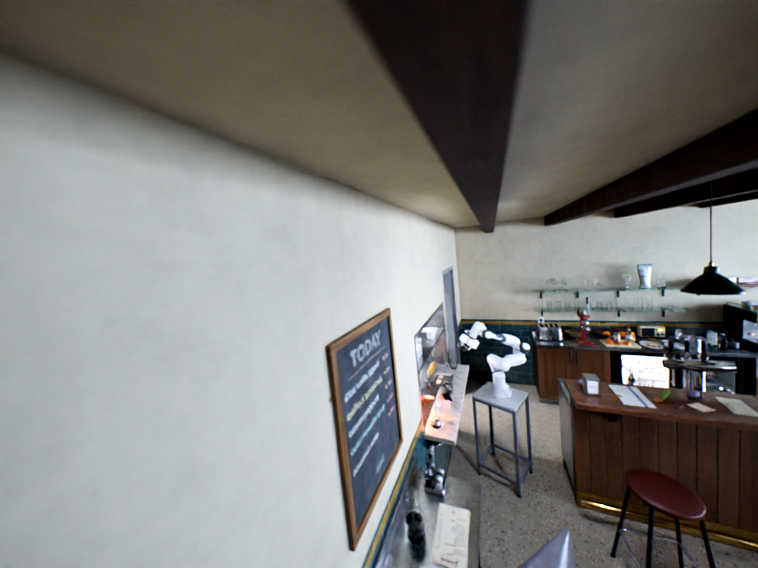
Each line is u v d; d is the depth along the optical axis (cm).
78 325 39.1
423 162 94.8
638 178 139.8
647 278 339.8
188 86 44.3
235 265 63.5
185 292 52.8
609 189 174.1
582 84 55.6
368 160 87.2
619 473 211.2
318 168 89.9
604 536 203.4
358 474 108.4
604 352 333.6
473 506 147.5
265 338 70.3
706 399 190.0
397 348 161.6
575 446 221.8
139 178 47.0
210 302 57.3
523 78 51.4
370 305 130.5
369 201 137.0
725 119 83.2
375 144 75.1
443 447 264.7
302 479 79.8
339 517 95.9
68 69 38.3
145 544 44.6
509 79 27.2
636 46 45.6
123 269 44.2
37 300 35.7
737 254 314.5
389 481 138.5
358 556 106.1
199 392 54.1
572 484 248.4
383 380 137.3
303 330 84.3
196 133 56.8
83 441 38.8
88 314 40.1
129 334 44.4
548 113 67.0
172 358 50.0
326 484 90.2
